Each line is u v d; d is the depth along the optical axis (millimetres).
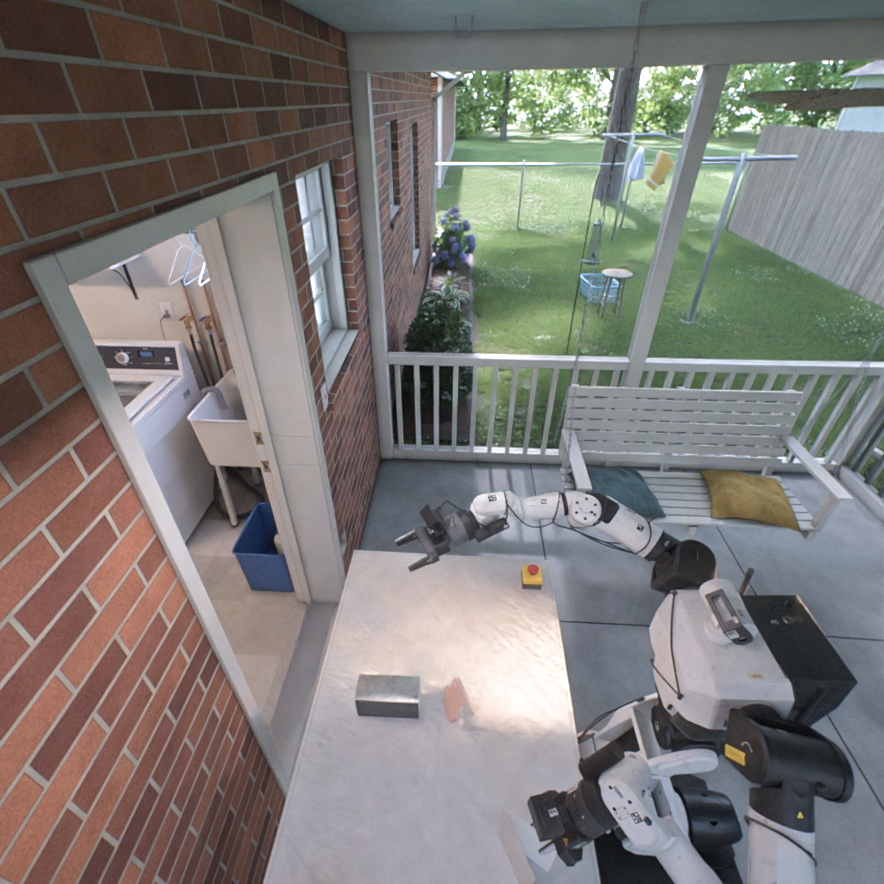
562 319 5897
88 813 808
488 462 3647
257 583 2667
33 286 667
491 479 3485
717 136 28767
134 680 905
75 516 751
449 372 3960
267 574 2608
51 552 710
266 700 2213
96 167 773
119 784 879
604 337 5464
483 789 1251
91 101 762
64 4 710
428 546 1288
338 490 2407
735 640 937
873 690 2243
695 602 1097
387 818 1203
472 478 3495
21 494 659
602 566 2831
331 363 2401
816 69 24969
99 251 767
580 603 2625
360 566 1851
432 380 3911
